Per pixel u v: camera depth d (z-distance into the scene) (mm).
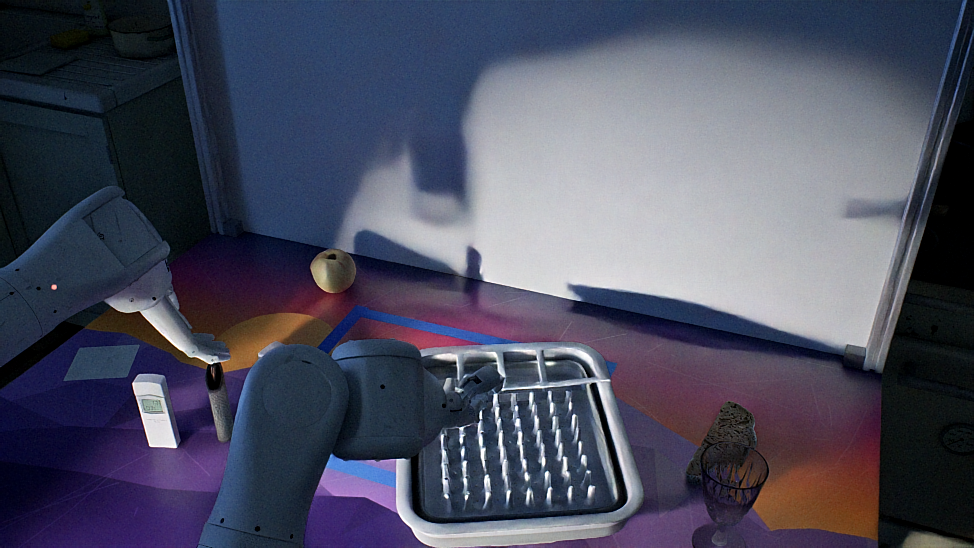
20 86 2271
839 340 1459
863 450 1280
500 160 1521
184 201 2578
